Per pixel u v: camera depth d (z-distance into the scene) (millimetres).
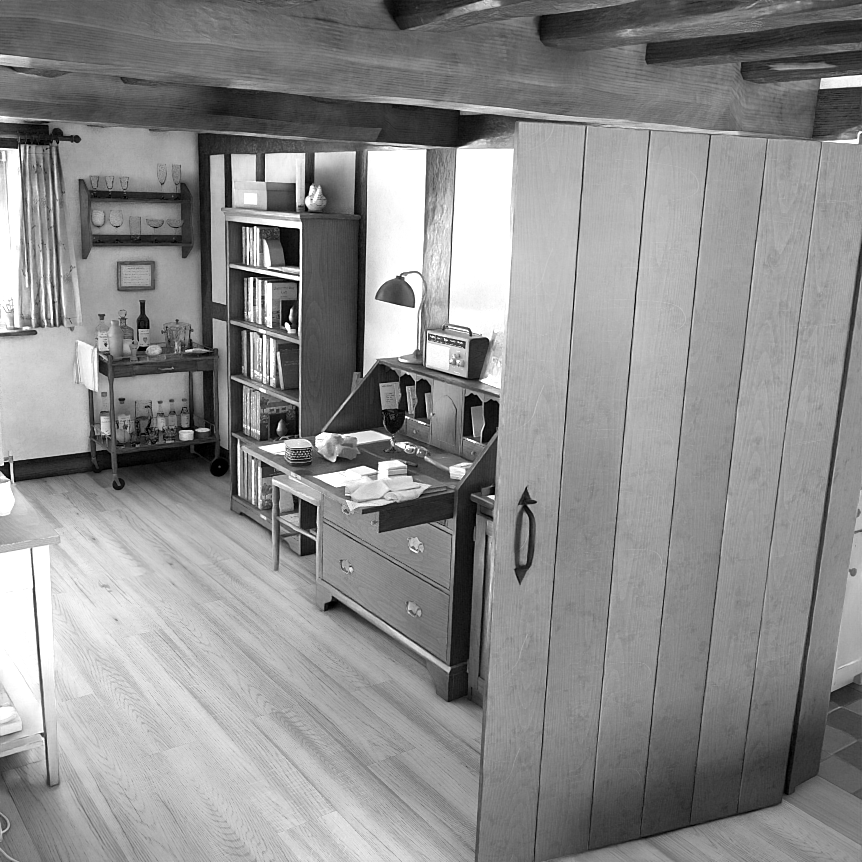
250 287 5021
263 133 3425
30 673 3511
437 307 4096
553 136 2119
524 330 2204
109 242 5654
